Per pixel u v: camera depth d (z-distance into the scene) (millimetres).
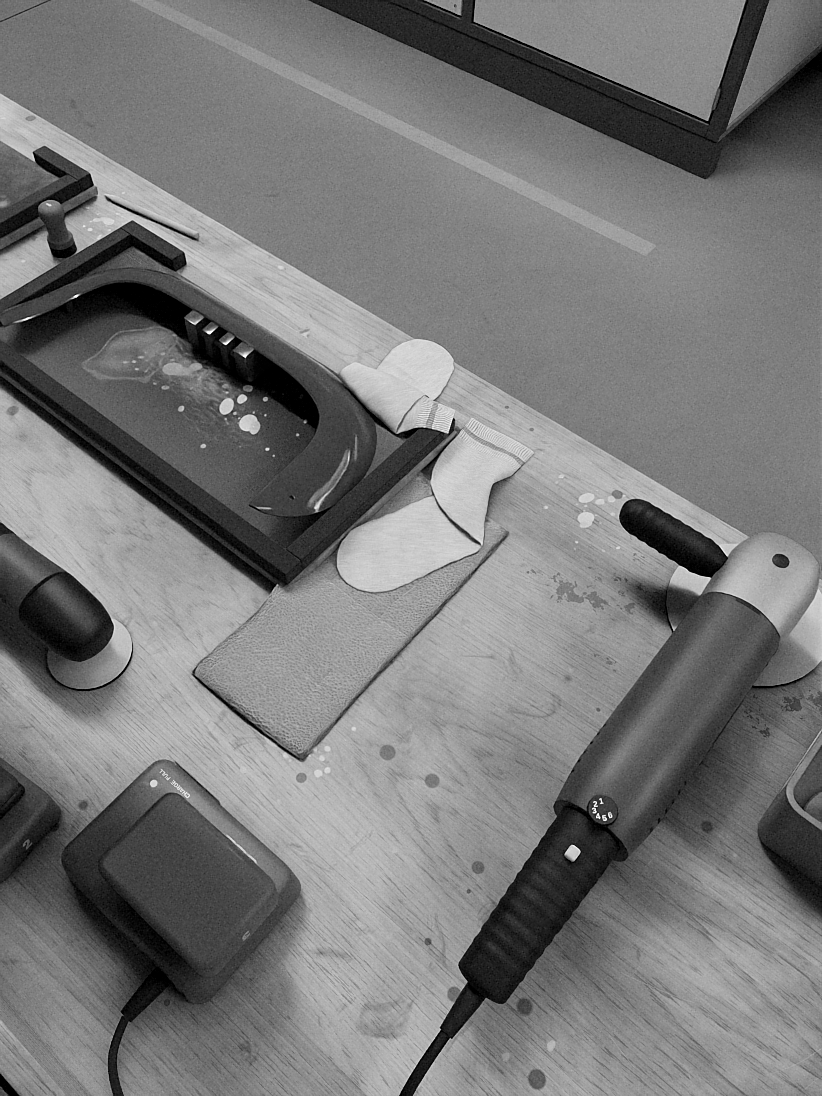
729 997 651
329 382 910
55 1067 580
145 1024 631
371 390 915
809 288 2477
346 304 1054
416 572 840
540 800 728
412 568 842
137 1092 608
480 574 849
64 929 664
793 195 2715
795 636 801
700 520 891
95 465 909
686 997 650
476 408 967
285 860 696
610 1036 635
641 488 912
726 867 703
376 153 2778
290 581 816
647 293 2447
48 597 735
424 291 2426
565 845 632
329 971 653
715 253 2551
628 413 2196
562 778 739
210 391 943
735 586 734
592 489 910
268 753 744
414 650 802
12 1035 555
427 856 701
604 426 2170
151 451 877
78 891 679
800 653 795
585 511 894
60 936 661
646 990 652
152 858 599
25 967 649
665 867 701
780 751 758
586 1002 646
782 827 671
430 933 670
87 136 2786
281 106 2909
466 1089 614
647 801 643
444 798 727
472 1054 626
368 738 754
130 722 756
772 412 2212
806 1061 629
